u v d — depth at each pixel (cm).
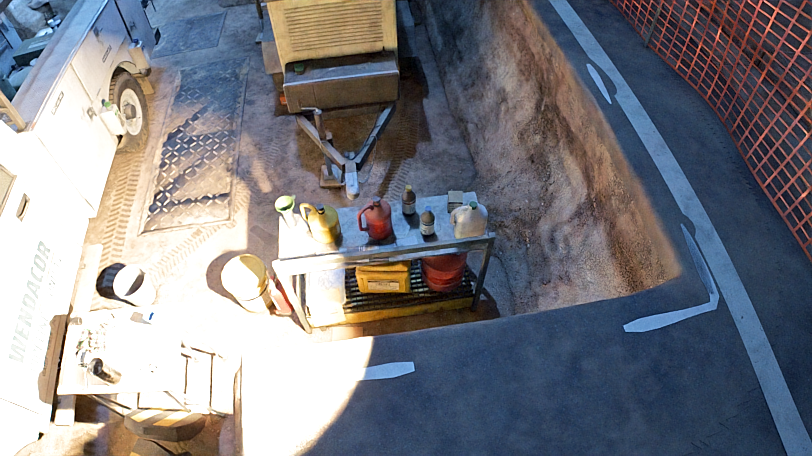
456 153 426.1
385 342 185.7
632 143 247.7
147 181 415.4
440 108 461.4
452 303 320.4
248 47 535.0
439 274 297.8
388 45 384.5
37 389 232.4
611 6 337.0
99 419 287.5
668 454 154.8
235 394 296.5
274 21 348.4
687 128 255.8
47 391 242.8
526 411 168.5
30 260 247.2
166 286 351.2
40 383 236.5
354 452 161.1
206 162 426.0
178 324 247.5
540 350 182.3
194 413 278.9
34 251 252.4
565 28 314.6
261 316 336.8
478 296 316.3
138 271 333.4
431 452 160.9
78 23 331.5
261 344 324.3
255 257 322.3
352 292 320.4
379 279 299.3
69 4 574.3
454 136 438.7
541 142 347.7
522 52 368.7
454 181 407.2
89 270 313.5
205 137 445.7
